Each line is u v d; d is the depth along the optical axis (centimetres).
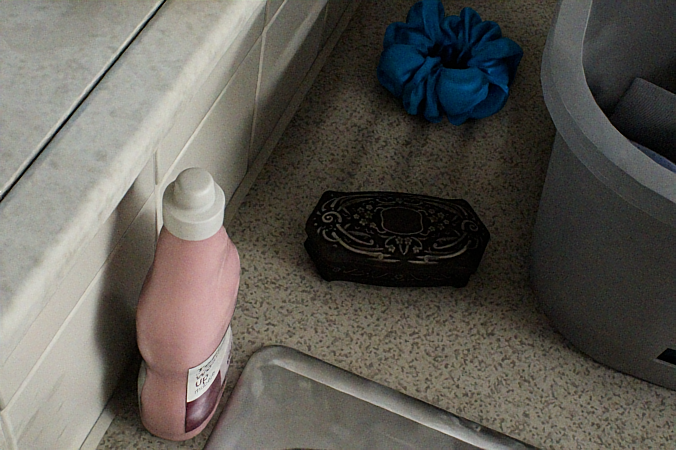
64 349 48.2
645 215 51.6
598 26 79.7
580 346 68.0
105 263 49.5
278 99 74.4
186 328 49.0
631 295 58.6
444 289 70.4
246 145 69.9
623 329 62.6
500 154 80.0
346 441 61.4
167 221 45.6
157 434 59.0
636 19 81.5
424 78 79.0
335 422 62.1
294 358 64.4
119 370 59.8
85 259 46.0
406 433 62.4
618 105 79.2
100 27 43.2
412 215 68.8
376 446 61.5
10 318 33.6
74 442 56.3
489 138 81.0
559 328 68.8
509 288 71.4
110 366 57.5
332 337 66.3
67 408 52.4
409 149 78.7
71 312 47.4
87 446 58.3
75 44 42.3
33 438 48.8
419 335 67.6
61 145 38.6
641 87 79.4
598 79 84.6
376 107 81.1
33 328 42.9
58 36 42.4
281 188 73.9
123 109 40.3
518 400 65.6
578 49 52.6
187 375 52.8
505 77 82.2
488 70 80.7
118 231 49.2
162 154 51.3
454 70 79.7
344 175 75.8
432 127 80.7
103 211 37.8
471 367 66.6
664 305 58.0
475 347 67.7
